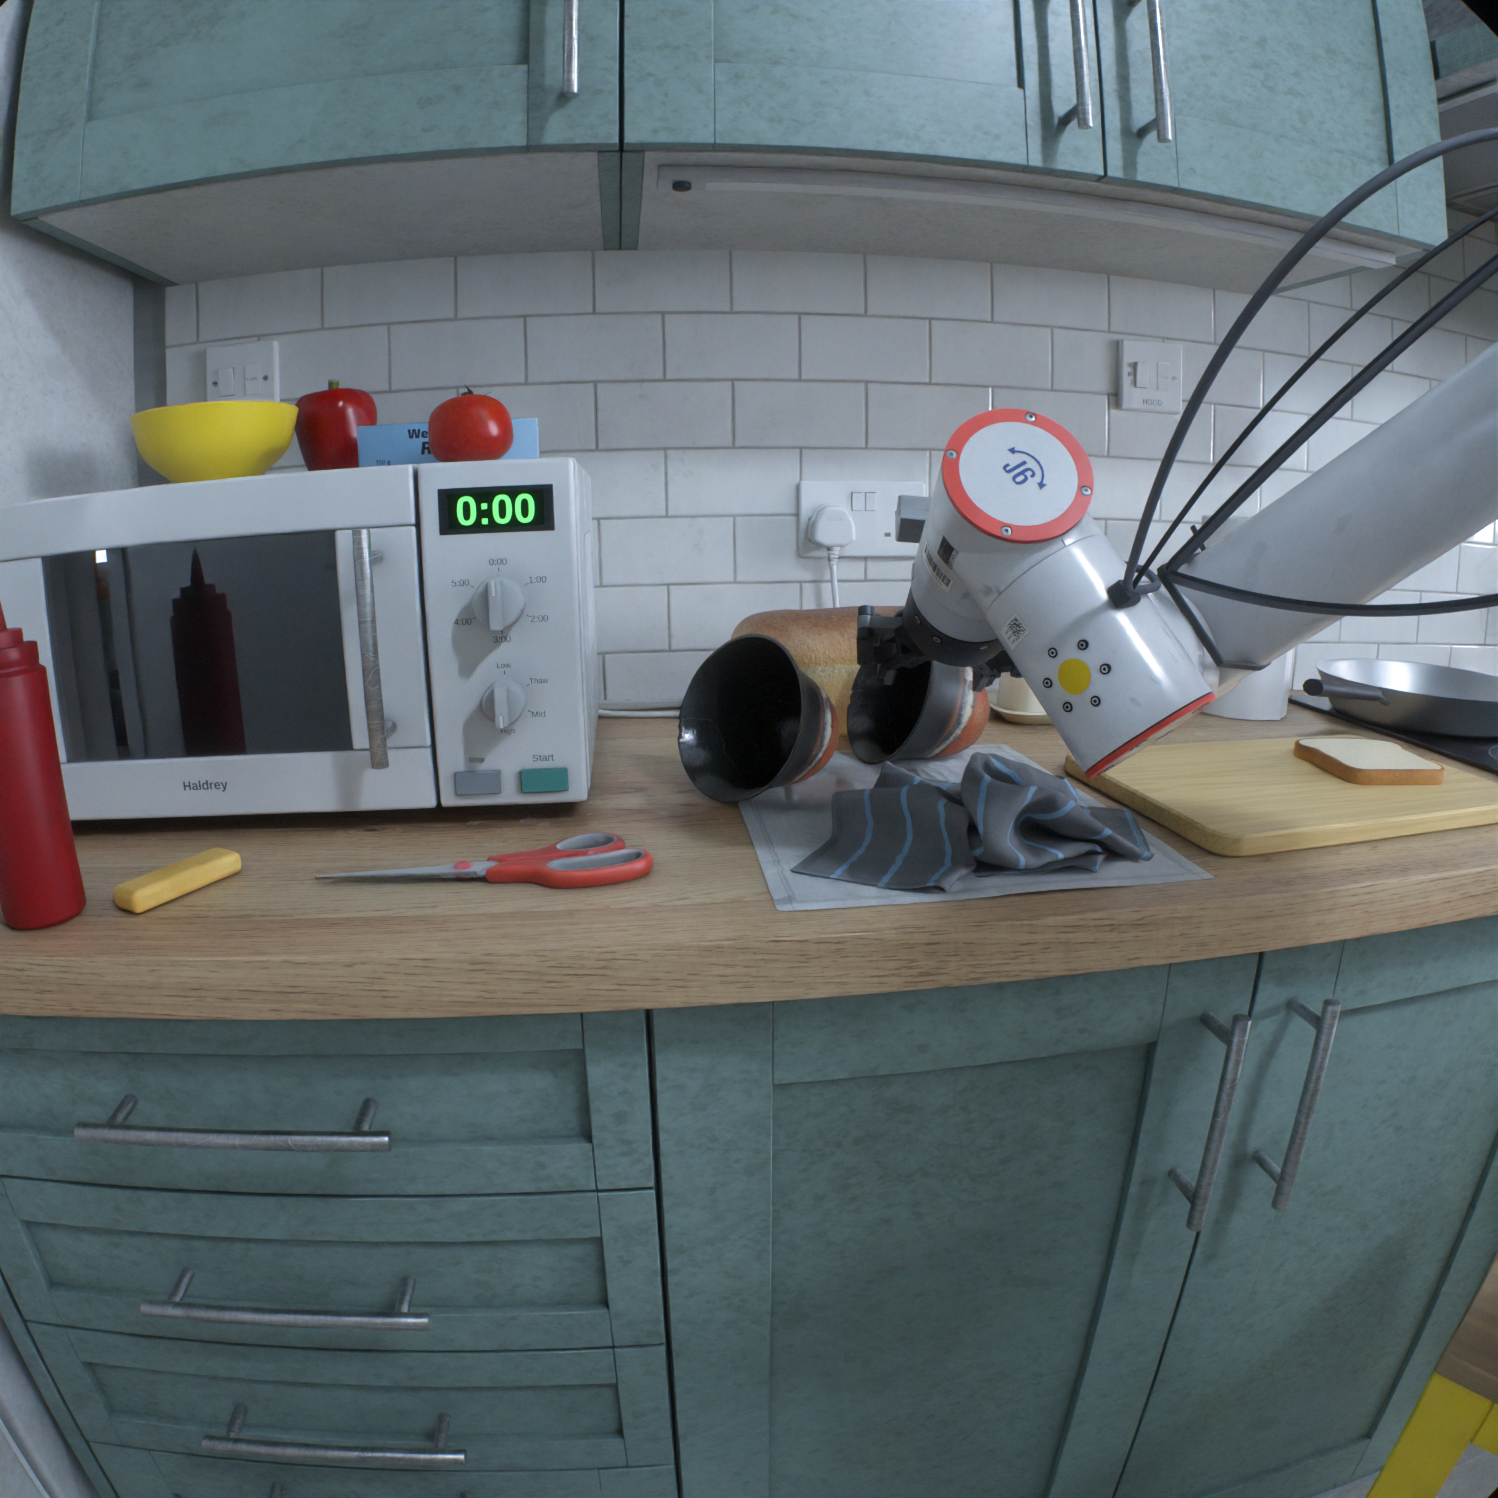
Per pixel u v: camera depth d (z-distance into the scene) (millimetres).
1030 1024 577
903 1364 653
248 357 949
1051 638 468
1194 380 1074
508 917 539
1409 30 682
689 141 668
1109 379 1064
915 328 1029
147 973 477
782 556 1077
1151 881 569
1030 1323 657
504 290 973
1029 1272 642
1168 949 540
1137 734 446
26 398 713
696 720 791
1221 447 1098
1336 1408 757
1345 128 713
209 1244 567
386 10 619
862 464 1061
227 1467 615
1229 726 983
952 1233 623
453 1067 550
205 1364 585
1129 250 920
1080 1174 623
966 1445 689
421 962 492
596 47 640
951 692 798
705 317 1003
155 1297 571
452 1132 561
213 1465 613
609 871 582
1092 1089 605
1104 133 694
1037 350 1048
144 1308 518
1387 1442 784
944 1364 658
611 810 732
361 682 661
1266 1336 704
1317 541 453
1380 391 1100
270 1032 525
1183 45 684
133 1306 566
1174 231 834
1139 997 582
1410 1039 635
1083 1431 693
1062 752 883
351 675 659
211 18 600
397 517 636
